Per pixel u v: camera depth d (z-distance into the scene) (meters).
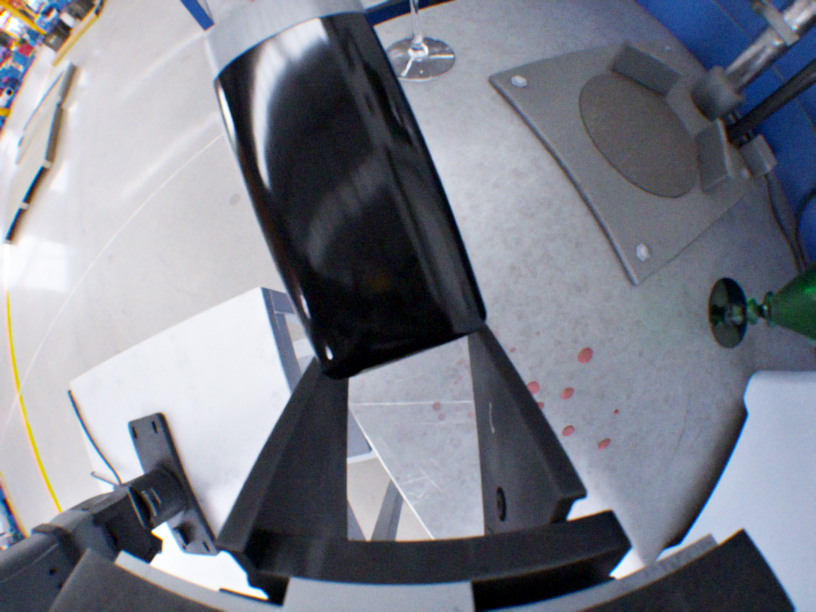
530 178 0.221
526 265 0.218
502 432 0.063
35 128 1.329
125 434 0.288
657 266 0.200
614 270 0.211
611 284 0.211
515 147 0.223
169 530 0.277
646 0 0.200
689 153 0.197
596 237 0.214
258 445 0.270
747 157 0.183
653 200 0.202
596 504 0.202
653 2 0.193
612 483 0.202
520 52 0.227
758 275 0.193
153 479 0.242
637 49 0.168
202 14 0.687
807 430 0.094
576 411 0.209
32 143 1.303
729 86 0.144
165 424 0.278
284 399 0.269
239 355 0.275
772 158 0.158
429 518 0.214
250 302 0.277
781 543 0.068
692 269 0.204
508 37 0.229
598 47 0.213
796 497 0.077
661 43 0.205
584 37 0.222
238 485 0.270
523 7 0.230
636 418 0.204
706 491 0.188
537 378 0.213
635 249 0.203
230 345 0.277
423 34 0.237
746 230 0.196
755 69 0.100
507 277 0.219
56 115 1.319
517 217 0.220
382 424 0.221
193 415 0.278
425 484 0.216
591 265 0.213
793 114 0.111
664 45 0.203
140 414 0.286
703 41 0.173
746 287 0.195
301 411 0.056
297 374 0.299
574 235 0.216
